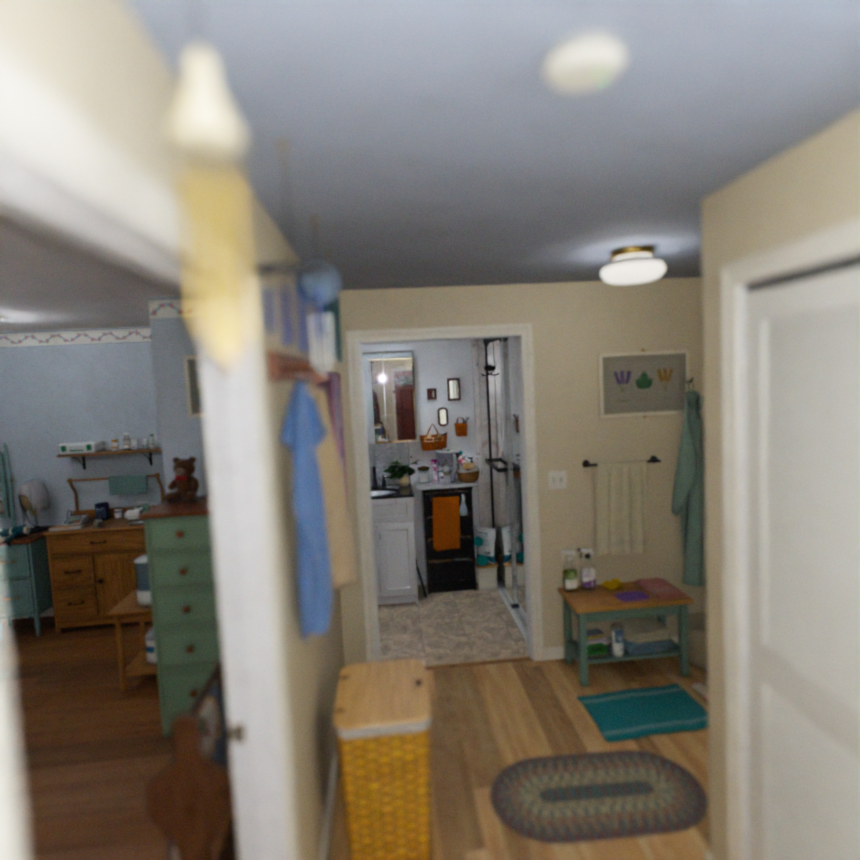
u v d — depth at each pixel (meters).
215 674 2.018
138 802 2.602
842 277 1.367
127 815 2.526
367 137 1.284
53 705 3.453
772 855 1.763
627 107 1.203
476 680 3.482
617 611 3.350
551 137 1.335
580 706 3.162
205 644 3.051
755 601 1.762
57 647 4.243
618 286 3.553
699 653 3.474
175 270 1.088
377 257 2.538
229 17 0.848
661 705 3.122
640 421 3.633
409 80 1.049
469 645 3.943
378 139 1.298
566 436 3.596
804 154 1.445
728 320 1.774
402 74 1.027
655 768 2.644
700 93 1.159
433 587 4.927
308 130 1.235
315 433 1.835
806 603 1.558
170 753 2.937
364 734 2.089
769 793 1.760
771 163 1.564
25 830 2.474
